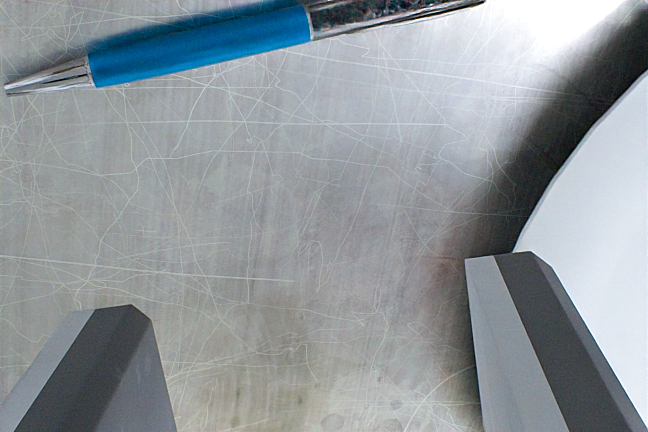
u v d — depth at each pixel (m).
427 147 0.328
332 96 0.312
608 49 0.327
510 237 0.353
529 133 0.335
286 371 0.358
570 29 0.320
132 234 0.318
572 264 0.351
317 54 0.304
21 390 0.100
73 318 0.117
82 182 0.306
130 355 0.109
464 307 0.363
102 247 0.318
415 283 0.353
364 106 0.316
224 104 0.304
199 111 0.304
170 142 0.306
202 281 0.332
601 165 0.330
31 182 0.302
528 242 0.334
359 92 0.313
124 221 0.315
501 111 0.328
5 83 0.281
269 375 0.357
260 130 0.311
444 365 0.374
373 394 0.372
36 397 0.097
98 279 0.323
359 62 0.308
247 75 0.302
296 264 0.338
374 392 0.372
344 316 0.352
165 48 0.283
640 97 0.318
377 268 0.346
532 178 0.343
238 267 0.333
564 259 0.348
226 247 0.328
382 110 0.318
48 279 0.318
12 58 0.283
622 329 0.378
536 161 0.341
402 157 0.328
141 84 0.295
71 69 0.281
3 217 0.305
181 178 0.313
